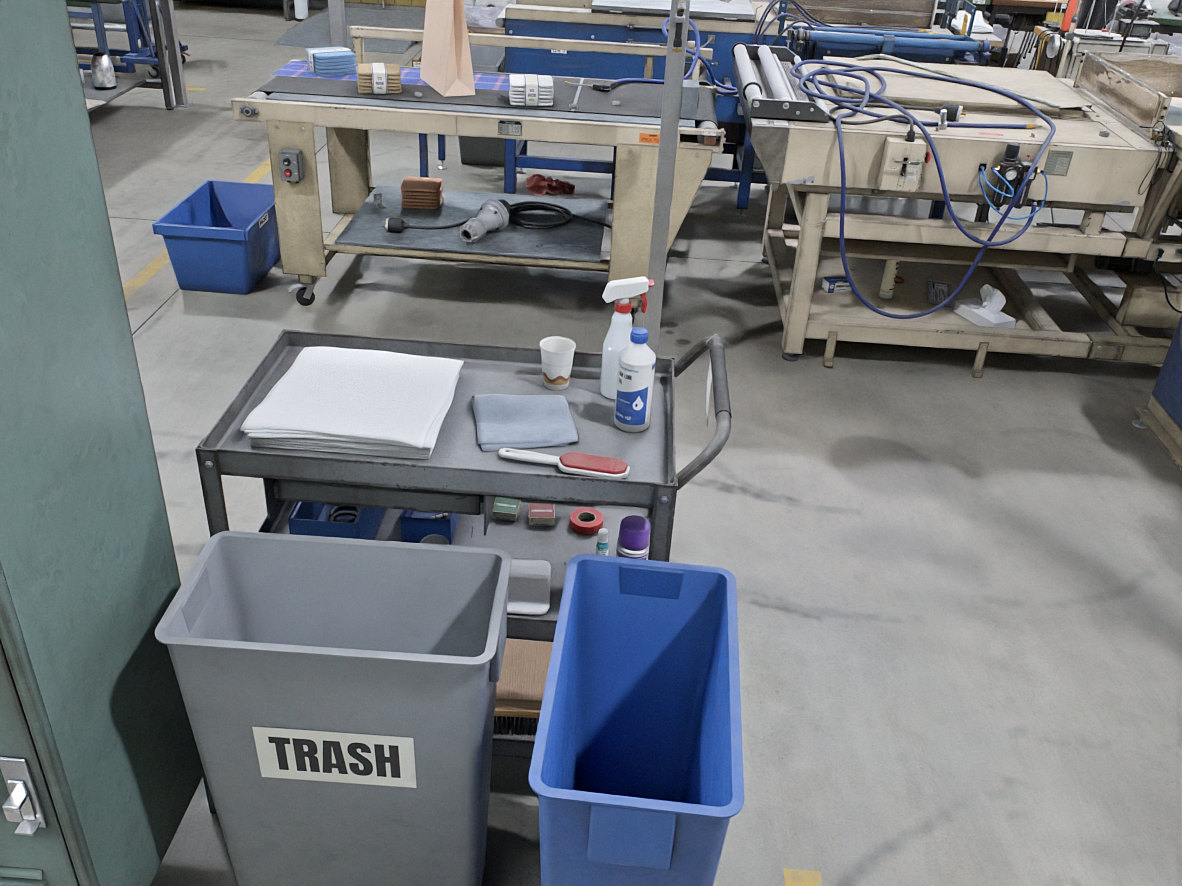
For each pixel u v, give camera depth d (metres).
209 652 1.557
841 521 3.201
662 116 3.483
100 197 1.513
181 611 1.612
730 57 5.121
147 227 5.026
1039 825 2.260
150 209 5.238
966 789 2.335
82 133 1.452
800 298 3.977
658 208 3.647
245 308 4.301
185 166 5.850
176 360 3.886
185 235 4.245
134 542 1.704
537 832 2.183
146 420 1.714
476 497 1.872
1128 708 2.576
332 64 4.212
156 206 5.279
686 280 4.783
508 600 2.033
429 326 4.239
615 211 3.995
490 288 4.598
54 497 1.450
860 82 4.111
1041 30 6.585
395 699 1.593
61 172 1.406
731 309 4.528
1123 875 2.163
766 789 2.308
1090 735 2.493
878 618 2.820
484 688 1.589
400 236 4.225
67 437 1.472
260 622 1.848
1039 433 3.727
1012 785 2.351
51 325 1.410
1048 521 3.255
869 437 3.645
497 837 2.167
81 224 1.467
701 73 4.693
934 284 4.475
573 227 4.411
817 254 3.882
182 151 6.085
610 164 5.454
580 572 1.759
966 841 2.215
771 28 5.042
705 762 1.694
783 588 2.910
